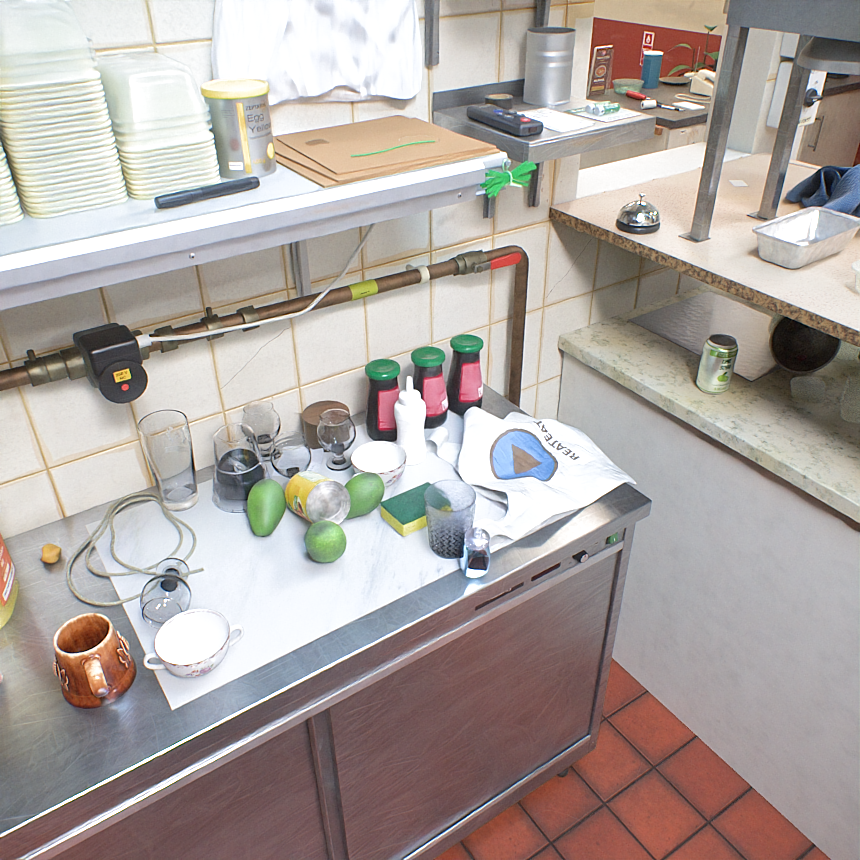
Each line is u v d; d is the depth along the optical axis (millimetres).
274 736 1123
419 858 1560
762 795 1818
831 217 1447
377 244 1465
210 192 989
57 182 936
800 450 1471
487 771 1566
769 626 1629
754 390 1648
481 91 1426
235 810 1202
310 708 1140
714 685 1833
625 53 5319
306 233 1033
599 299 1892
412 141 1178
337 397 1581
